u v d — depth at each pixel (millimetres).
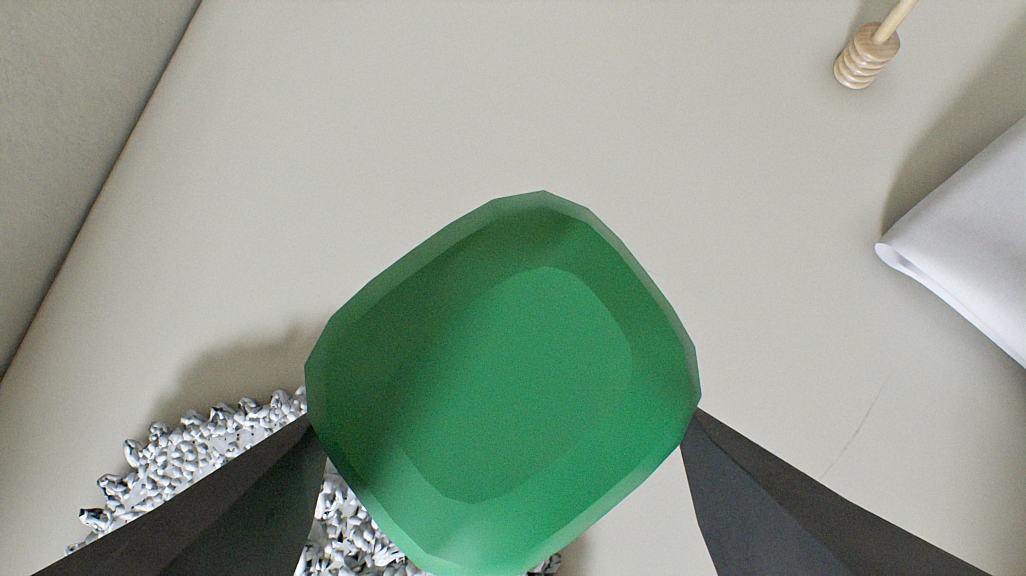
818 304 286
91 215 313
